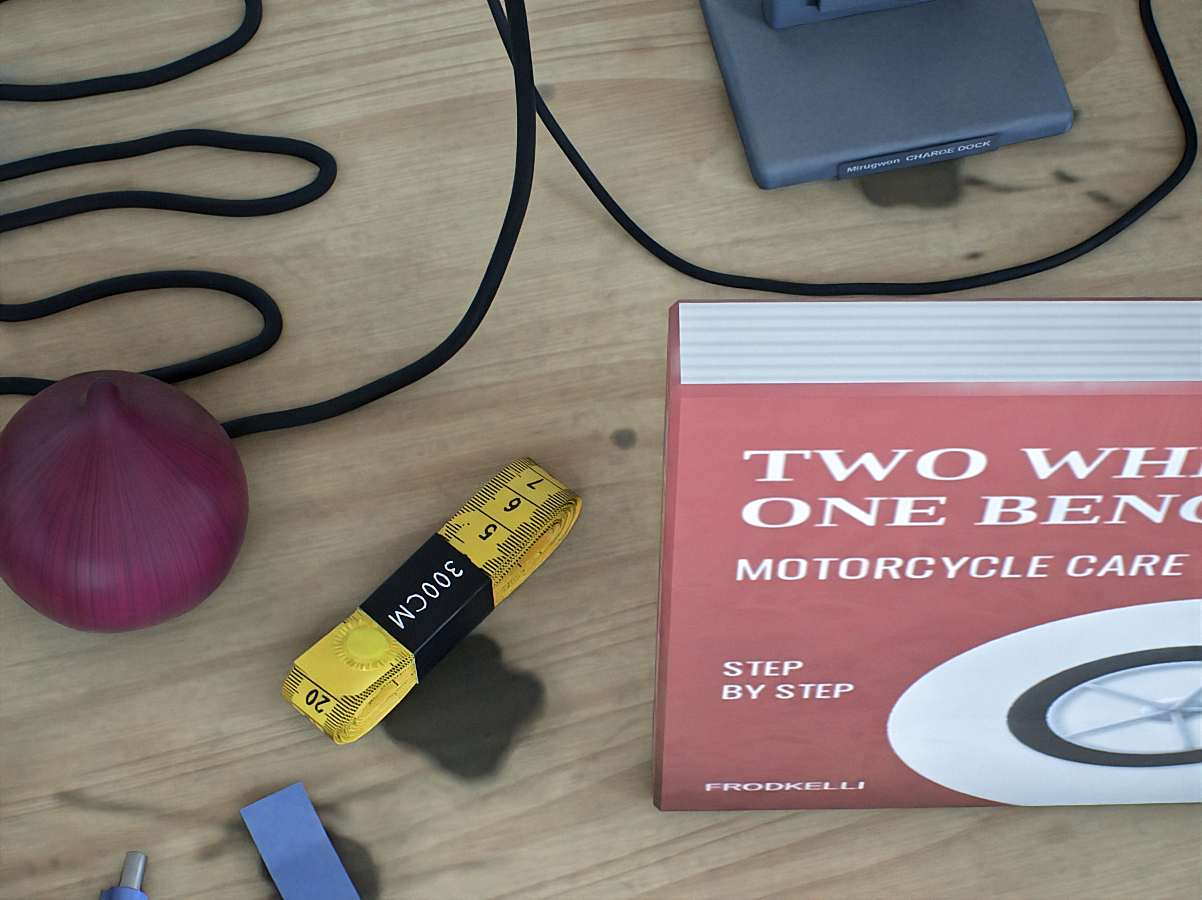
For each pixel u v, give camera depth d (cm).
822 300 57.7
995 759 75.2
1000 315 57.4
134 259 86.4
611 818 78.7
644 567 82.0
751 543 63.0
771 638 67.7
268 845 77.5
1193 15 90.5
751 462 59.4
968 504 61.3
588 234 86.8
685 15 90.4
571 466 83.4
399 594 79.1
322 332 85.3
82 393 77.0
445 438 83.8
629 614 81.4
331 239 86.7
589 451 83.6
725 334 57.2
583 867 78.1
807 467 59.6
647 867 78.1
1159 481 60.4
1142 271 86.3
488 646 80.8
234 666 80.6
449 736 79.6
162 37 90.0
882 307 57.5
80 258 86.4
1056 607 66.3
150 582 76.7
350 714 77.6
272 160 88.0
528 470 81.0
